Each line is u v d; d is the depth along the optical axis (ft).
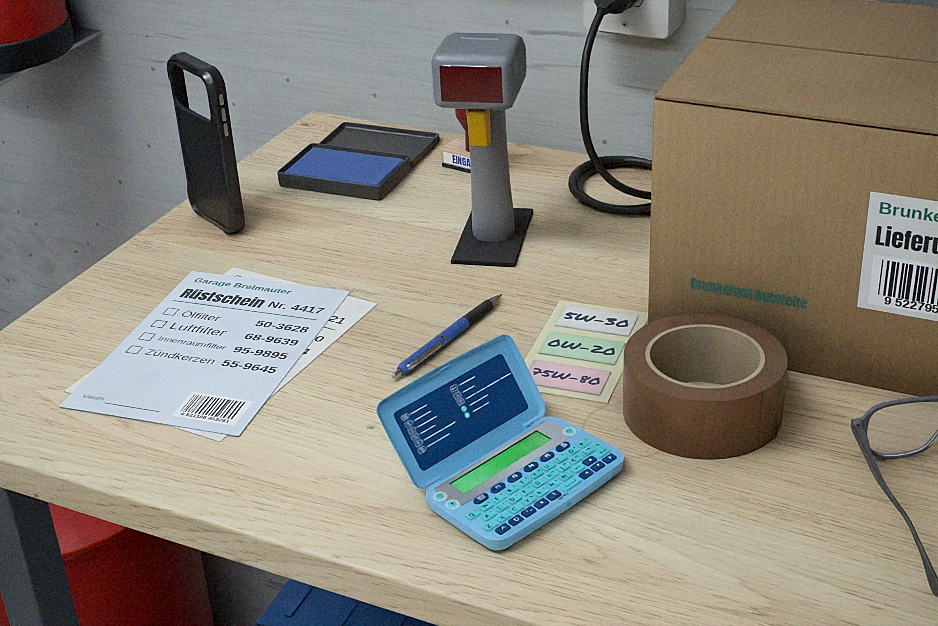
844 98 3.078
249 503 3.020
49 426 3.306
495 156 3.809
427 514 2.960
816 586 2.716
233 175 3.999
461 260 3.886
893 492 2.951
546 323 3.597
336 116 4.846
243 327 3.646
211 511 3.002
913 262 3.081
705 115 3.123
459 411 3.079
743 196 3.182
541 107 4.528
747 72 3.236
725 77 3.216
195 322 3.679
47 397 3.413
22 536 3.599
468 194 4.271
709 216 3.246
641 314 3.613
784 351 3.149
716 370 3.309
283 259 3.966
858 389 3.282
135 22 5.122
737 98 3.106
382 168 4.353
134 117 5.360
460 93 3.577
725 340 3.256
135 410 3.339
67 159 5.641
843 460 3.053
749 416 3.035
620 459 3.030
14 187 5.868
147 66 5.202
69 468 3.159
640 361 3.141
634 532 2.878
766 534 2.854
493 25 4.458
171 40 5.088
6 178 5.863
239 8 4.878
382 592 2.830
